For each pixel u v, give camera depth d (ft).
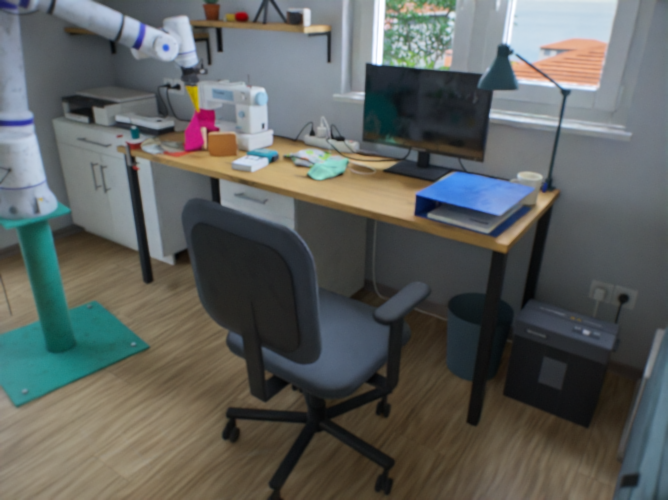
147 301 8.926
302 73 8.593
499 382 7.205
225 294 4.628
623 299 6.868
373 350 5.244
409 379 7.233
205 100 8.399
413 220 5.832
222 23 8.309
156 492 5.555
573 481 5.759
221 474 5.773
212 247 4.421
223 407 6.695
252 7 8.691
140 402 6.754
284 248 3.937
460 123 6.791
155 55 6.896
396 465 5.917
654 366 4.924
